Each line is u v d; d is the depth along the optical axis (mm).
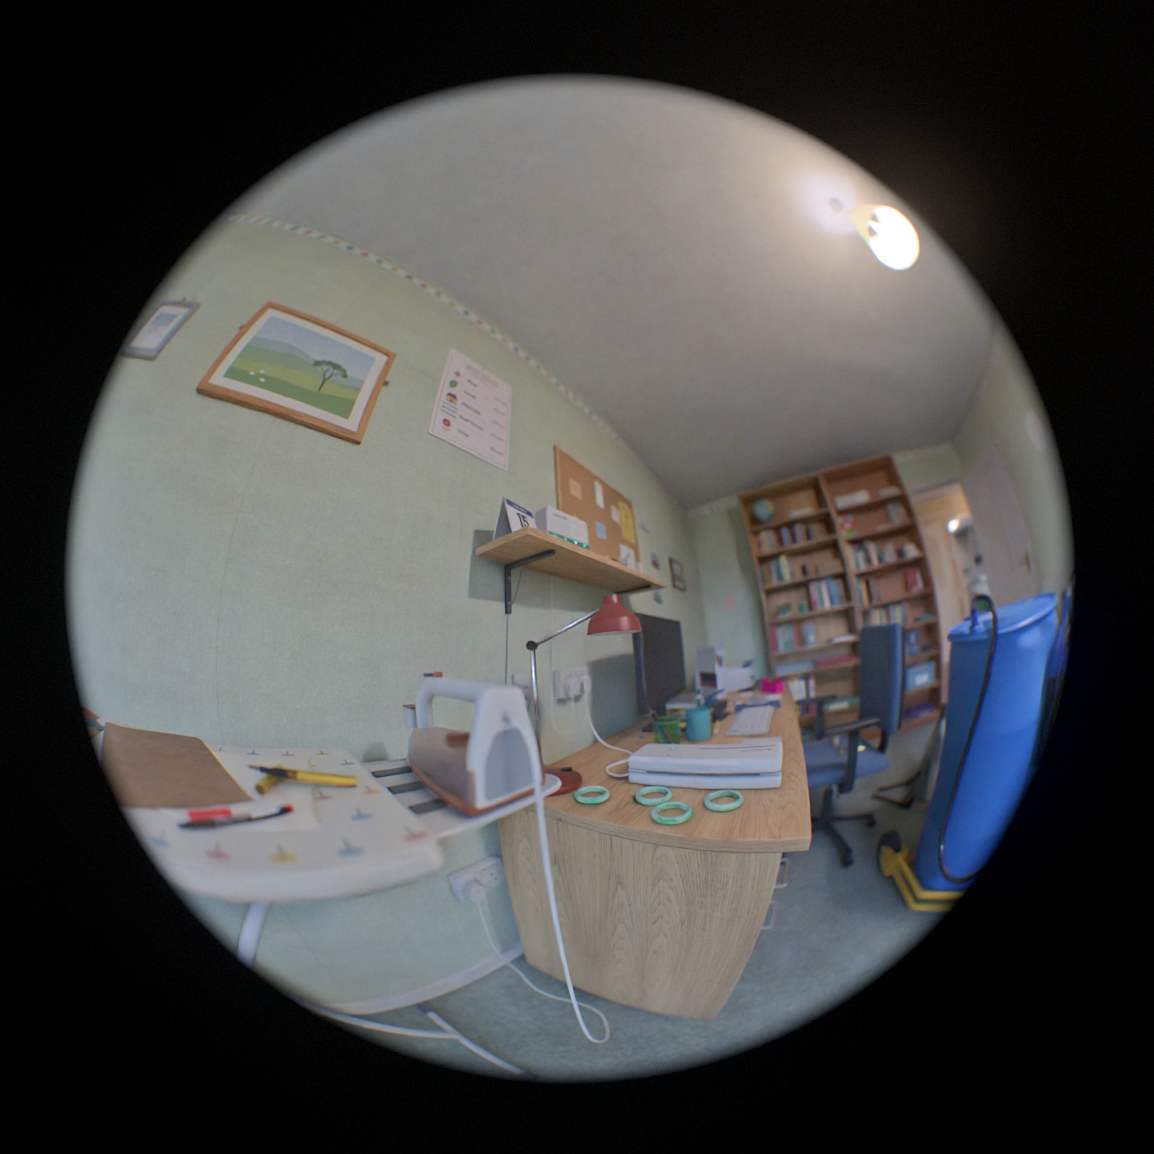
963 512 1887
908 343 633
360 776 277
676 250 691
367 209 334
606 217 574
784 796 365
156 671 147
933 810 236
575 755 824
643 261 765
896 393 1052
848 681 1811
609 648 1239
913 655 1347
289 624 399
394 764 391
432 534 697
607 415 1726
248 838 79
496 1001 222
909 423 1256
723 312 960
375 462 593
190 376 173
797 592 2244
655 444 2016
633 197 474
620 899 360
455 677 667
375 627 541
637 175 370
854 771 609
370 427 586
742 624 2545
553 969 365
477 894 449
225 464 301
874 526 1822
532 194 464
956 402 741
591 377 1426
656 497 2241
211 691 242
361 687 487
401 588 607
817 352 1031
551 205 520
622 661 1305
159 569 180
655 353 1258
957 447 1075
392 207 374
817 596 1985
